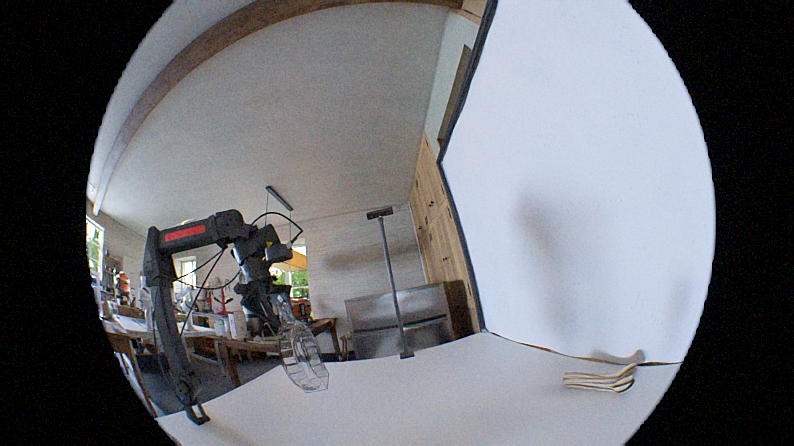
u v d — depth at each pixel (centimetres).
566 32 14.5
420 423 24.7
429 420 25.3
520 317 51.8
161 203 146.6
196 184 162.2
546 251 40.2
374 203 354.0
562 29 14.8
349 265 334.9
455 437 18.1
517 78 35.3
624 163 16.0
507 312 59.0
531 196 43.5
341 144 196.8
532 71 29.4
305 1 46.9
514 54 31.9
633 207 15.4
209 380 101.1
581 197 27.9
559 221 35.0
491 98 48.9
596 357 19.7
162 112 55.6
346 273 329.8
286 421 22.6
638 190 14.0
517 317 53.2
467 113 66.5
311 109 143.3
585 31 10.2
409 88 145.8
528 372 31.1
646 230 12.8
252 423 17.1
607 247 21.9
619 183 17.8
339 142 193.1
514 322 54.6
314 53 95.1
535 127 36.4
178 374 10.3
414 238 358.6
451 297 200.1
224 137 128.5
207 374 113.4
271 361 237.5
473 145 68.4
